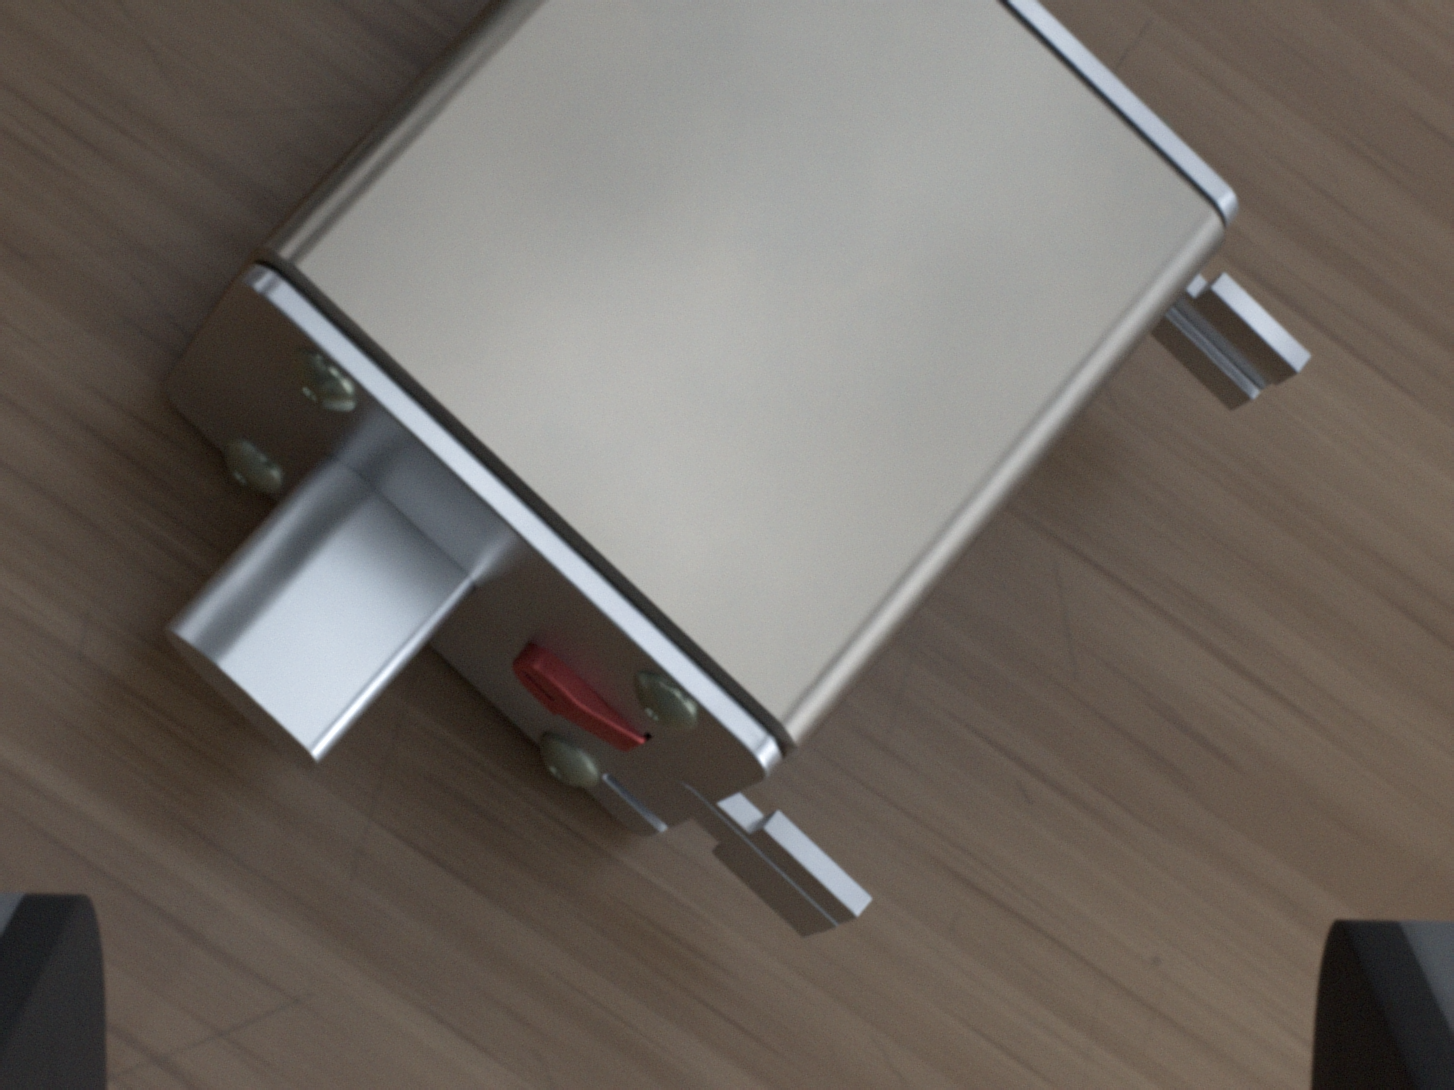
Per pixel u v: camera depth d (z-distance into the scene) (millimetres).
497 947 270
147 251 273
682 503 247
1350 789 291
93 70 274
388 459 249
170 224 273
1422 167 303
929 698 283
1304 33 303
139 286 272
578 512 245
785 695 246
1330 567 294
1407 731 293
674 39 253
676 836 275
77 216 272
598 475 246
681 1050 272
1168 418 293
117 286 271
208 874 265
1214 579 291
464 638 265
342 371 243
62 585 266
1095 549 289
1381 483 297
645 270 249
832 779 279
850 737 280
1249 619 291
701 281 250
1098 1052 281
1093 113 261
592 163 250
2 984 108
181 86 276
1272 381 275
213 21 277
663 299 249
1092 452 290
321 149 278
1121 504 290
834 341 252
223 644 250
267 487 266
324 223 244
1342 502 295
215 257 274
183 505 270
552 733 268
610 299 248
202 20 277
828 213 254
